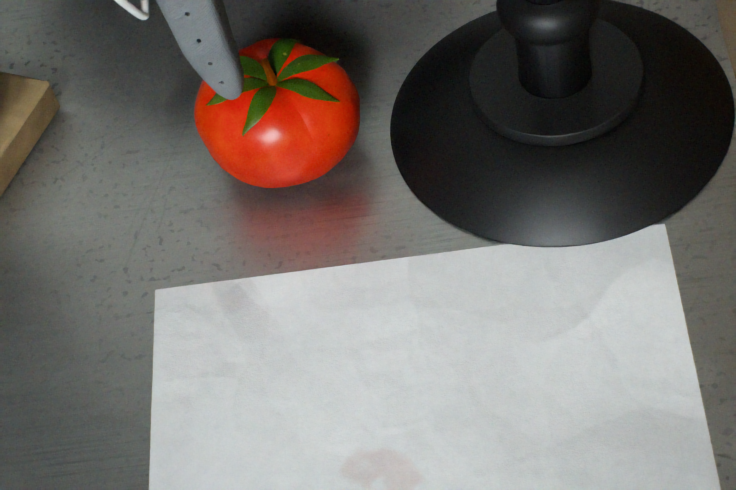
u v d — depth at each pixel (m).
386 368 0.557
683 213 0.578
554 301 0.563
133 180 0.626
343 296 0.578
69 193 0.627
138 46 0.670
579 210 0.574
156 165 0.629
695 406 0.530
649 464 0.520
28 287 0.602
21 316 0.594
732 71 0.614
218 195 0.615
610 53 0.596
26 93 0.640
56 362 0.579
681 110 0.589
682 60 0.605
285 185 0.597
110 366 0.575
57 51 0.675
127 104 0.651
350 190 0.607
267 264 0.592
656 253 0.569
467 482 0.526
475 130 0.592
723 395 0.531
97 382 0.572
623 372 0.542
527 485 0.522
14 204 0.628
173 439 0.552
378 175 0.609
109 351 0.579
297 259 0.591
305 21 0.664
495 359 0.552
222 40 0.524
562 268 0.571
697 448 0.521
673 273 0.562
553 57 0.570
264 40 0.604
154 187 0.622
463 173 0.589
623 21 0.617
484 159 0.586
